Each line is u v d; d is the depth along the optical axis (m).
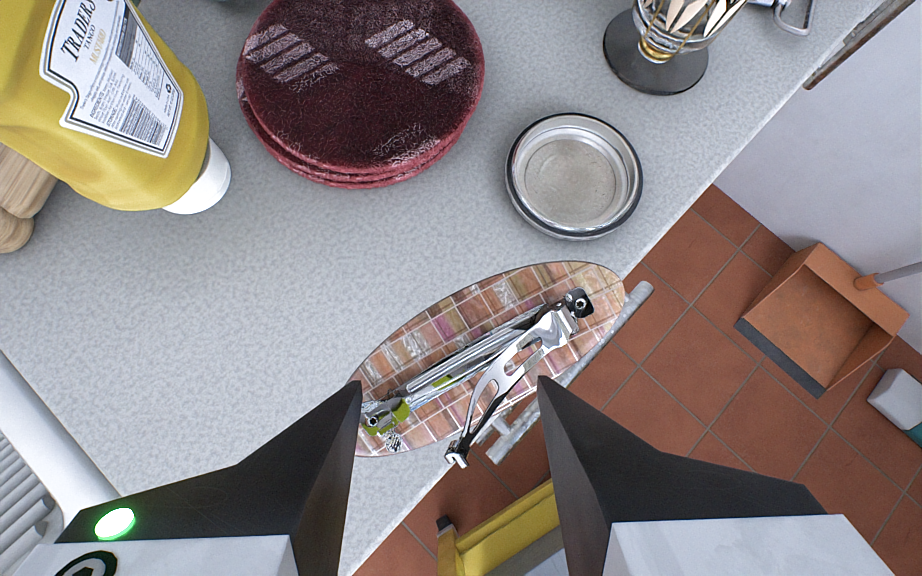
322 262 0.243
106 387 0.222
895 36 0.764
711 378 1.141
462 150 0.263
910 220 0.961
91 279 0.235
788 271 1.159
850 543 0.073
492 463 1.068
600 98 0.276
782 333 1.174
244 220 0.246
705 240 1.232
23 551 0.266
